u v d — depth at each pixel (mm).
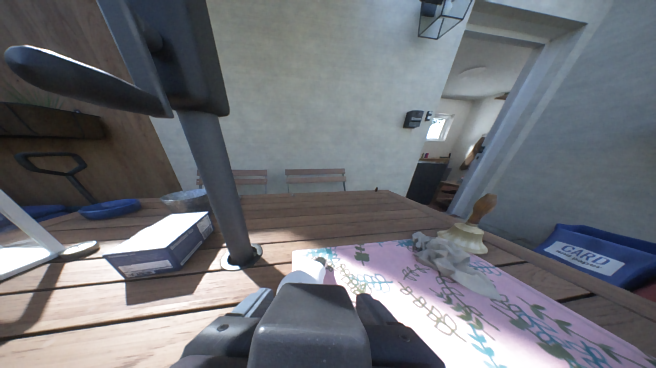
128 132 789
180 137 831
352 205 514
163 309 173
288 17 680
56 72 59
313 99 847
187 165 904
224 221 203
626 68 837
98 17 602
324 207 487
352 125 949
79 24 603
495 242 307
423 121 1011
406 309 175
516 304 182
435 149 3309
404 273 227
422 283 210
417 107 961
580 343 145
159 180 928
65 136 619
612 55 872
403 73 858
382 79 856
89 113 728
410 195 1946
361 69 817
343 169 959
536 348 141
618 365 131
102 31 619
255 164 967
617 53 858
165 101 108
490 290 199
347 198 582
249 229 349
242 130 864
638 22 803
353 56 785
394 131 1012
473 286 203
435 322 162
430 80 898
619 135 864
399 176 1193
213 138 160
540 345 144
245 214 428
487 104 2743
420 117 954
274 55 733
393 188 1240
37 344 141
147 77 99
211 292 194
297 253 268
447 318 166
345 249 280
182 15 106
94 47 631
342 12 700
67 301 180
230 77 745
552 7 823
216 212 197
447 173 3376
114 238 307
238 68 734
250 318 66
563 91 1034
